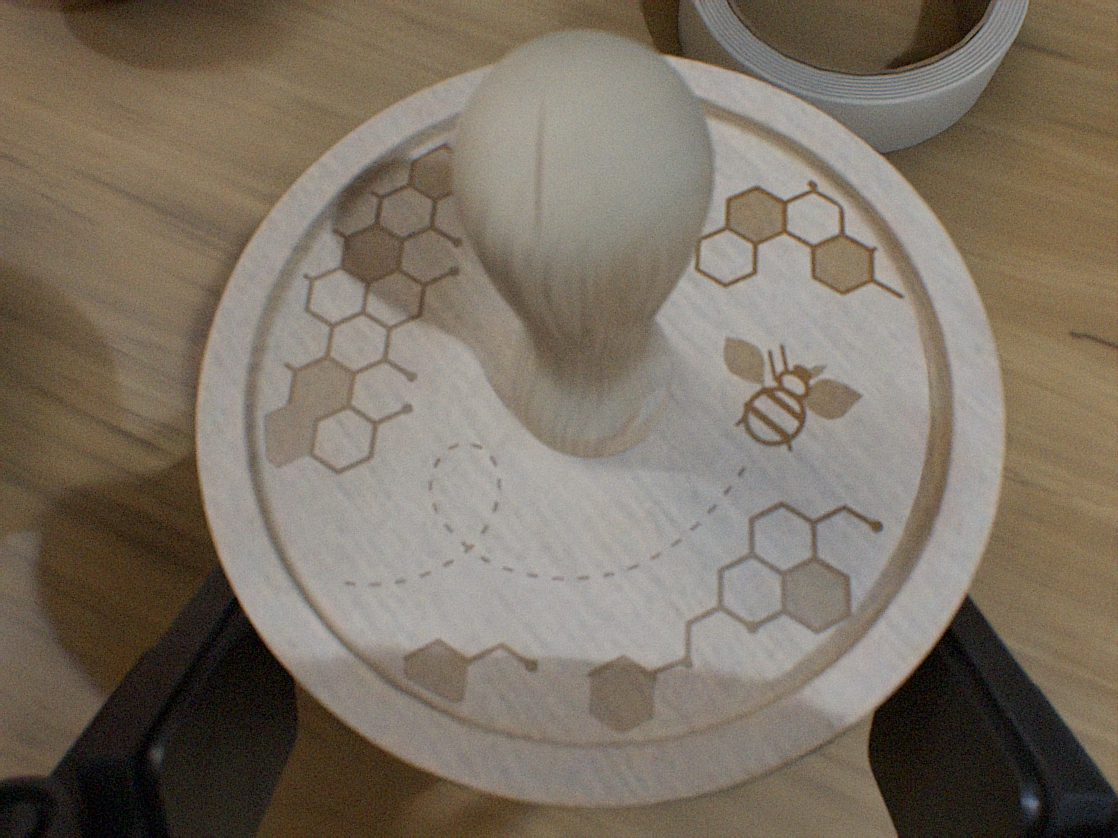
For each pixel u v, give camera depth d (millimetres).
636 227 62
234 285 115
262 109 272
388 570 106
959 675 99
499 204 63
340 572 106
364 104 271
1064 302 240
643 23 276
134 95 275
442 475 109
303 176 120
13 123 274
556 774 94
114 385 243
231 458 107
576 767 94
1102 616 213
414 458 110
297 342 116
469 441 110
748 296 115
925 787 107
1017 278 243
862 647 97
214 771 99
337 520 108
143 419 240
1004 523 221
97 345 247
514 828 203
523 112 60
